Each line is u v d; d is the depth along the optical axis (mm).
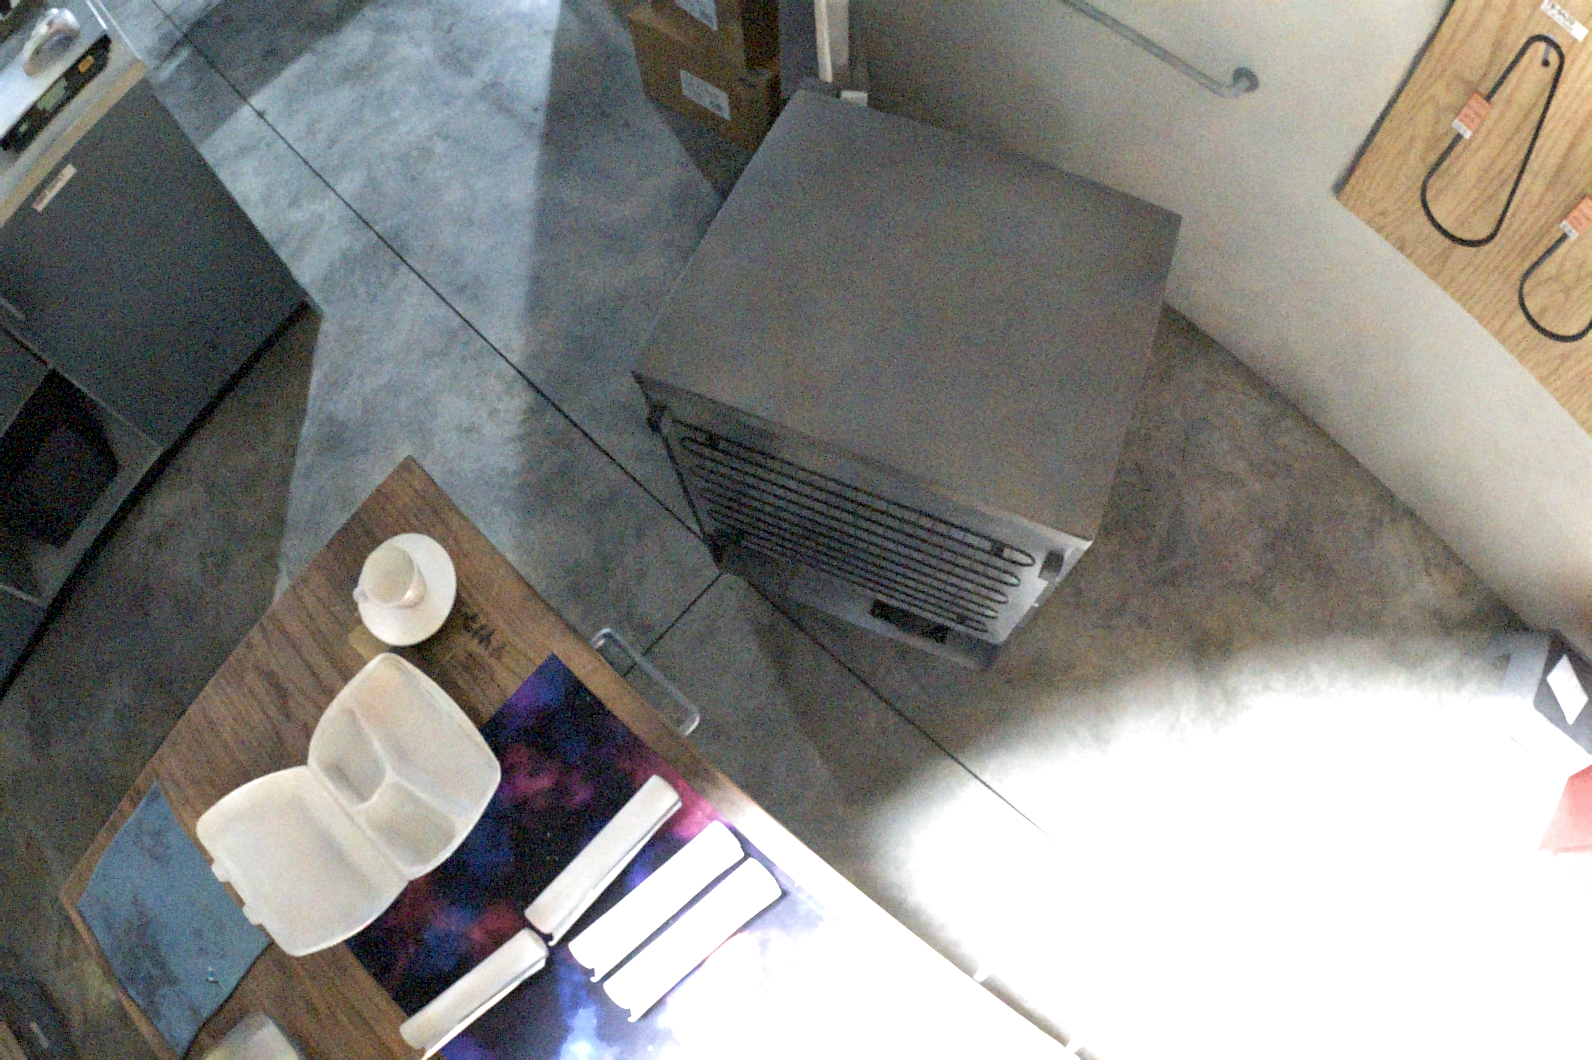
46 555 1729
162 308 1590
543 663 882
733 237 1112
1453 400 1560
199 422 1967
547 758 850
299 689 868
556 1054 745
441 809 792
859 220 1120
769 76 1930
